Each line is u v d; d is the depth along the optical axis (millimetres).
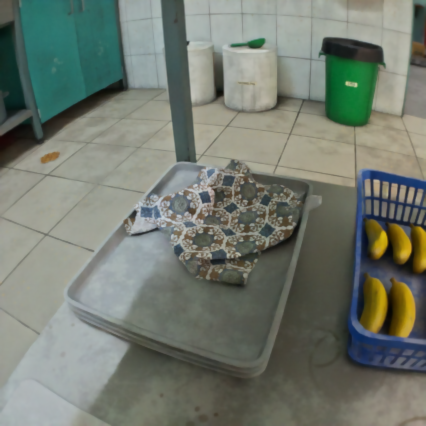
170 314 423
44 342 413
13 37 1199
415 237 516
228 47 1571
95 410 334
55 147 1494
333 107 1519
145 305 436
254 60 1512
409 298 404
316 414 324
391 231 540
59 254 884
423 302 432
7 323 676
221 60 1874
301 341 413
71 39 1545
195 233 530
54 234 958
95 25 1690
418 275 477
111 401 347
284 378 370
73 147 1470
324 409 328
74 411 319
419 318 410
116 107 1888
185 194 568
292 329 430
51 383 359
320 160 1246
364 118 1498
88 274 476
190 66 1649
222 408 343
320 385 356
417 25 3670
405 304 395
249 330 398
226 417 332
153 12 1809
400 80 1540
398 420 294
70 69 1614
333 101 1501
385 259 516
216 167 678
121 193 1122
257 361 342
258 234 526
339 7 1440
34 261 861
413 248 529
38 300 744
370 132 1462
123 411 337
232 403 348
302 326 433
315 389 352
